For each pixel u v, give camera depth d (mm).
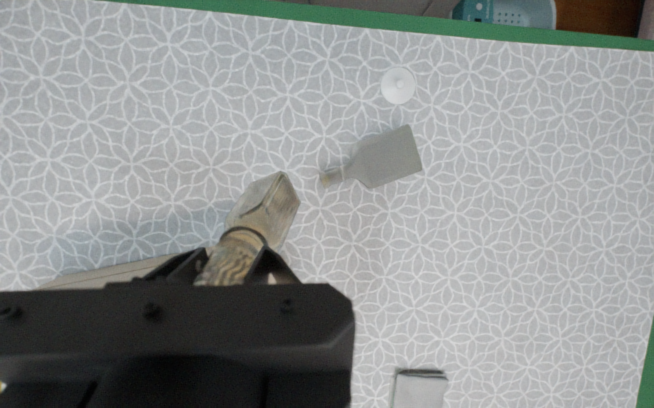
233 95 484
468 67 513
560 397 622
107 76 464
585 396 627
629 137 557
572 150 551
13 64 450
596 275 591
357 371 571
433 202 540
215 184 501
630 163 565
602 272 591
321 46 487
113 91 468
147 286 95
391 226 538
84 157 477
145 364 87
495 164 541
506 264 569
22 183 473
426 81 510
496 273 570
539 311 590
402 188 531
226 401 86
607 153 558
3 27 443
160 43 465
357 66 496
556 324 597
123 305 85
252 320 82
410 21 497
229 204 507
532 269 576
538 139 542
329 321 82
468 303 573
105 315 82
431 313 569
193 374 86
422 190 535
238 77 481
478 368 595
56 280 467
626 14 1296
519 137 538
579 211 568
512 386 607
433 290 563
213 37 470
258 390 97
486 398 606
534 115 535
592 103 542
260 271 143
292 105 495
